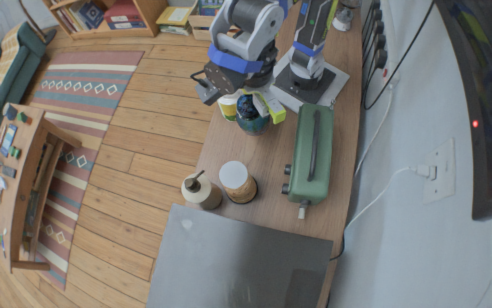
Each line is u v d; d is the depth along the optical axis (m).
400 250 0.389
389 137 0.585
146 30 1.568
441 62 0.337
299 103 0.725
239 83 0.369
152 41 1.623
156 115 1.418
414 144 0.433
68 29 1.646
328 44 0.801
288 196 0.608
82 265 1.171
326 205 0.639
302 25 0.526
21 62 1.363
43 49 1.586
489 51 0.105
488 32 0.092
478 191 0.126
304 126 0.568
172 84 1.477
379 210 0.552
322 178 0.527
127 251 1.185
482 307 0.074
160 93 1.469
